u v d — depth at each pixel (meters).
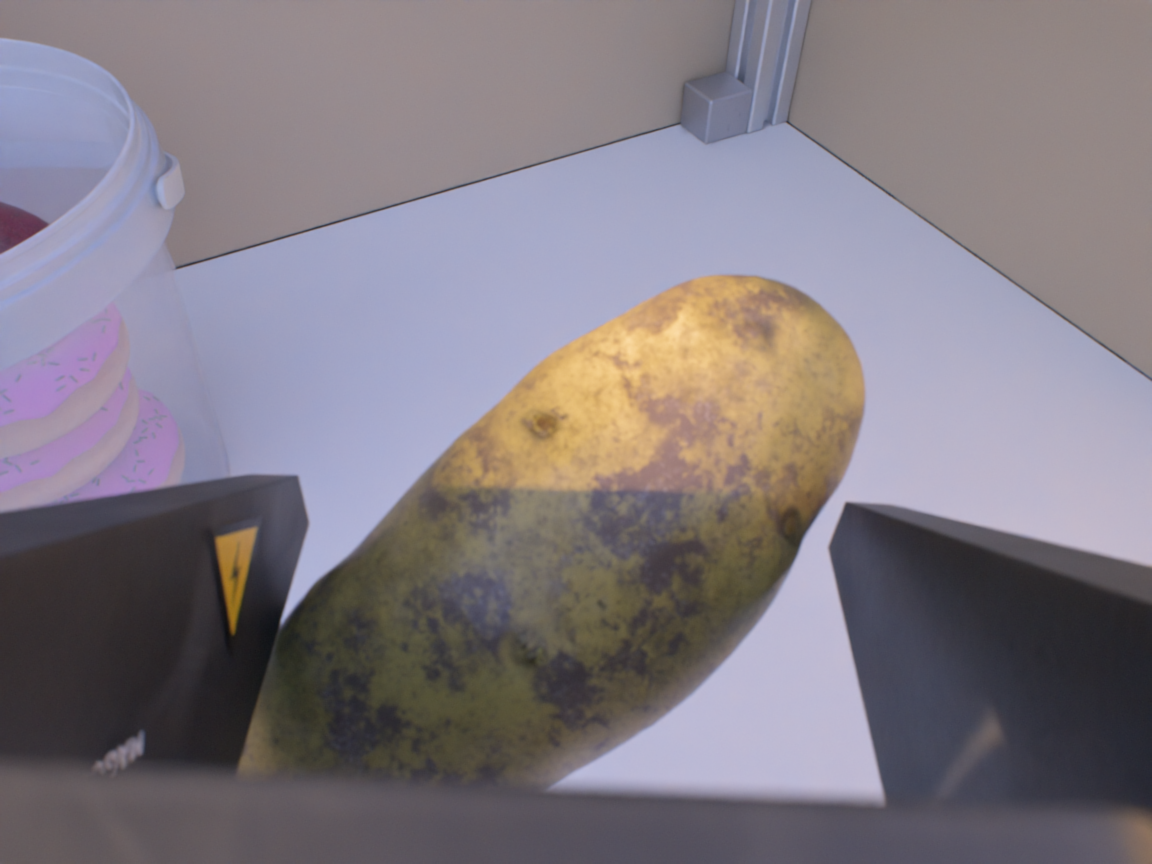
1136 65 0.484
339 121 0.588
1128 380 0.541
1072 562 0.078
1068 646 0.070
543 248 0.619
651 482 0.108
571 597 0.107
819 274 0.605
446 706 0.106
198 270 0.597
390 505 0.469
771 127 0.733
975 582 0.086
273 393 0.522
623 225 0.639
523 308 0.577
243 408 0.514
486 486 0.110
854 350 0.123
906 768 0.100
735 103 0.699
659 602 0.109
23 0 0.461
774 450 0.112
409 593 0.108
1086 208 0.539
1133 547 0.459
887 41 0.622
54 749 0.065
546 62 0.636
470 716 0.105
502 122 0.651
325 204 0.623
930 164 0.628
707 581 0.110
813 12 0.671
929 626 0.096
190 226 0.584
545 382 0.118
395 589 0.109
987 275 0.607
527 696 0.105
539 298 0.583
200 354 0.543
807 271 0.607
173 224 0.578
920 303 0.586
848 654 0.416
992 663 0.082
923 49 0.598
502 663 0.105
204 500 0.091
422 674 0.106
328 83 0.568
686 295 0.120
